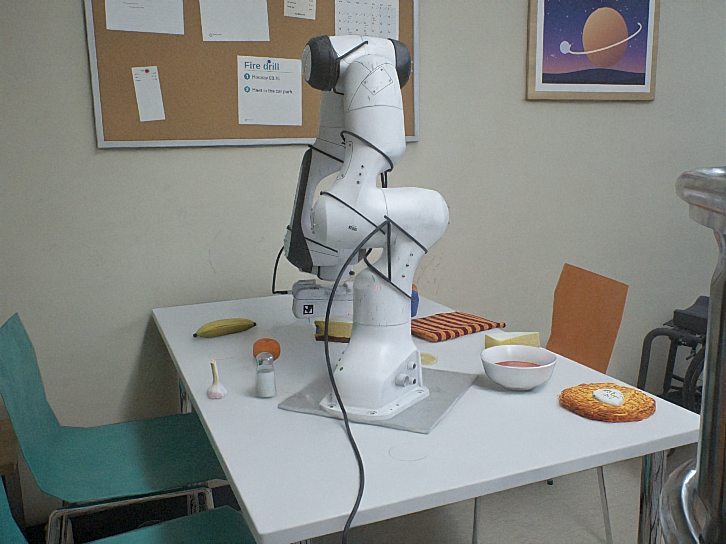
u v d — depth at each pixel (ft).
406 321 4.144
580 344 6.937
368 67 3.998
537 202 8.378
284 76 6.867
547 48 7.989
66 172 6.283
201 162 6.738
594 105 8.466
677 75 8.899
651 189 9.054
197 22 6.465
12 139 6.069
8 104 6.012
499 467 3.322
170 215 6.708
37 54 6.034
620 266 9.070
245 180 6.937
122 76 6.291
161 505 7.145
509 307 8.480
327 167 4.691
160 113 6.471
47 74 6.090
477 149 7.925
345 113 4.094
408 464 3.372
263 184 7.016
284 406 4.091
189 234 6.810
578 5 8.055
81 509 4.890
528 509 7.406
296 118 6.987
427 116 7.607
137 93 6.363
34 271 6.318
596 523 7.111
